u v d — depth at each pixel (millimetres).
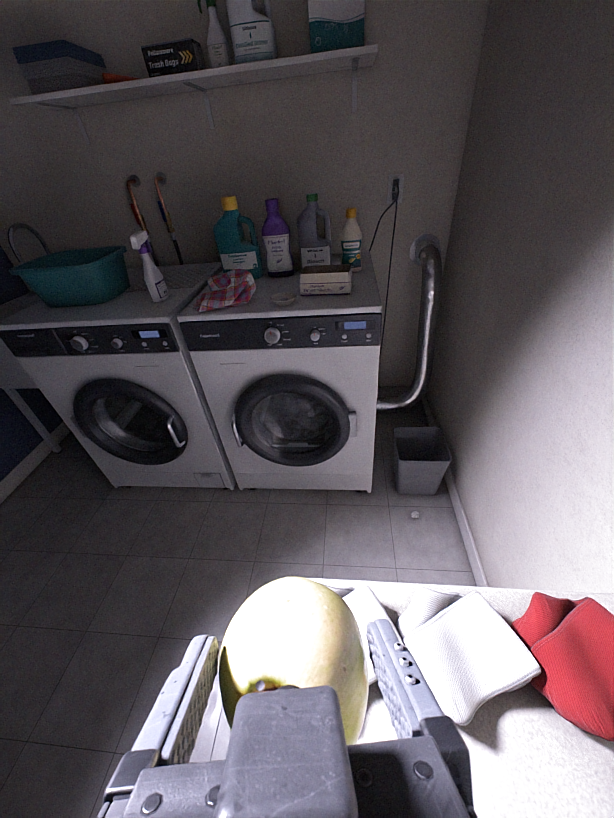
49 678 1143
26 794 931
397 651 128
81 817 888
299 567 1373
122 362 1221
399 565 1343
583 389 690
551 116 790
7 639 1252
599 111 640
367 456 1436
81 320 1124
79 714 1059
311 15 1077
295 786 59
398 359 2054
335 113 1342
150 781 78
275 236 1217
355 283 1179
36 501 1781
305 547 1440
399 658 124
